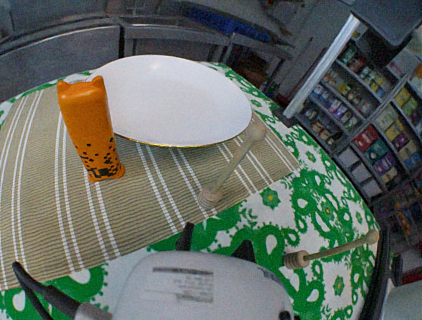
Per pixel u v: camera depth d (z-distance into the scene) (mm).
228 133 193
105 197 135
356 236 224
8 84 229
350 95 1572
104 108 87
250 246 82
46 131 142
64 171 130
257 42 913
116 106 189
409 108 968
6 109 122
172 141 177
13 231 70
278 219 192
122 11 702
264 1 1165
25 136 123
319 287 148
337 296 144
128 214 135
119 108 190
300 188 241
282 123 352
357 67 1341
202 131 213
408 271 624
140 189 153
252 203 194
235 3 1114
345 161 1925
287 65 2370
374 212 1352
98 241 111
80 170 138
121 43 656
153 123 195
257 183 210
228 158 219
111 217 127
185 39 645
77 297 76
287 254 163
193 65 283
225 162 213
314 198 240
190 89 274
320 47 1807
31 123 136
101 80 74
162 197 157
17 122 124
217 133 205
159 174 171
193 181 180
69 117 74
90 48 427
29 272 61
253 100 371
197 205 165
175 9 920
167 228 141
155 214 145
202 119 231
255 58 1786
